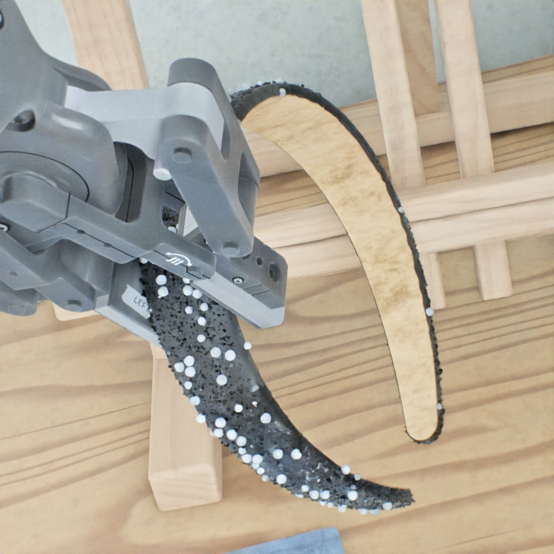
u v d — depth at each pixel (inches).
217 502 24.09
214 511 23.94
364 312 27.36
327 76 34.03
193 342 17.29
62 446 25.97
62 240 16.66
